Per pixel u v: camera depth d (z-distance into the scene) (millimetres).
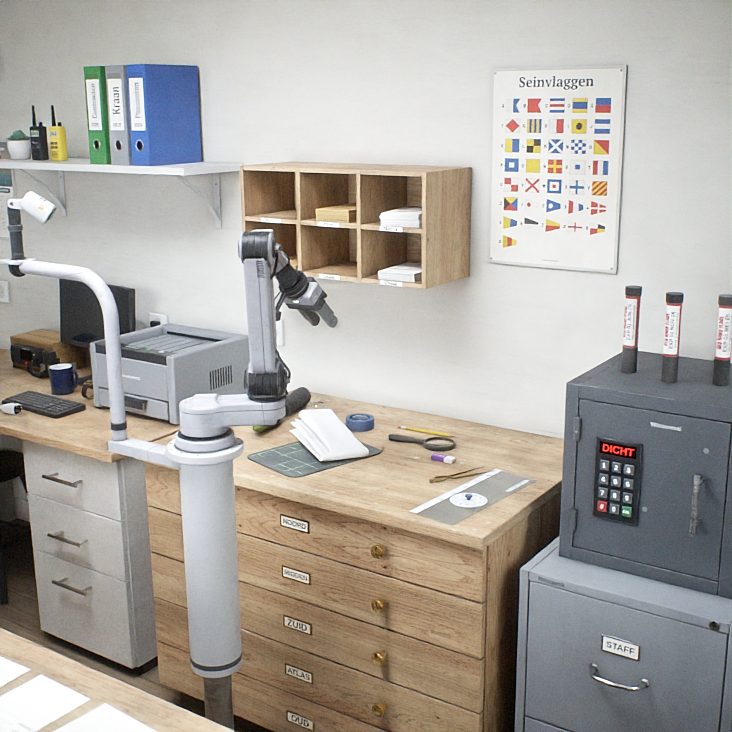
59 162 3368
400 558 2321
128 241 3583
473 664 2266
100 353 3230
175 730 1295
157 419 3154
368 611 2409
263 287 2043
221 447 2144
